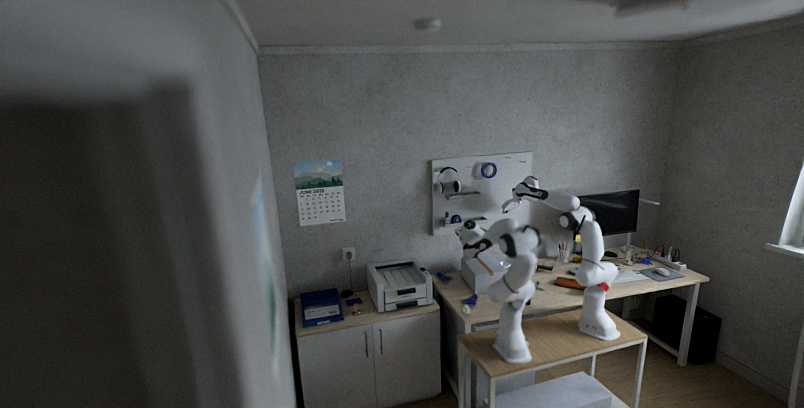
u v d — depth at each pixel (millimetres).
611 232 3110
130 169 561
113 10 298
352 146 2683
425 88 2712
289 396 1939
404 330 2631
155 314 620
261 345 1056
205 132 584
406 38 2268
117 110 539
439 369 2785
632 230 3159
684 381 2977
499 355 2228
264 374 1055
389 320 2583
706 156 3066
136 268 596
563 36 2487
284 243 2734
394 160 2784
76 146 780
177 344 629
